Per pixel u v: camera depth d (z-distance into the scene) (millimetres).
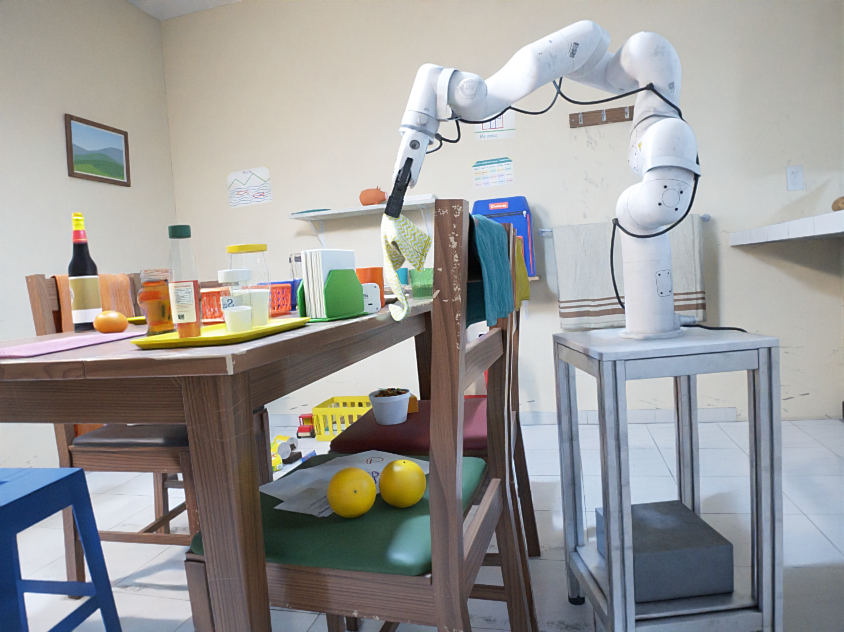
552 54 1086
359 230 3096
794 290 2578
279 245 3225
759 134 2565
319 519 832
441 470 676
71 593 1265
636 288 1114
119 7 2991
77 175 2660
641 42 1056
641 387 2787
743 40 2549
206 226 3337
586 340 1152
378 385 3138
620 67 1110
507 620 1286
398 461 862
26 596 1523
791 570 1375
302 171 3155
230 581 665
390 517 820
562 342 1232
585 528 1716
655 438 2533
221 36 3219
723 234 2638
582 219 2797
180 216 3378
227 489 653
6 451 2245
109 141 2872
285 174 3182
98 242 2788
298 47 3104
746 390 2664
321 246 3160
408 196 2822
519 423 1550
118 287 1725
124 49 3019
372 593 727
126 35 3037
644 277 1102
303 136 3137
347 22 3022
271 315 1271
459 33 2877
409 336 1487
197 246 3363
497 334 979
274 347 671
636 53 1064
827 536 1521
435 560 688
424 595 704
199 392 651
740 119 2580
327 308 974
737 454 2234
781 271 2586
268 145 3195
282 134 3168
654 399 2775
